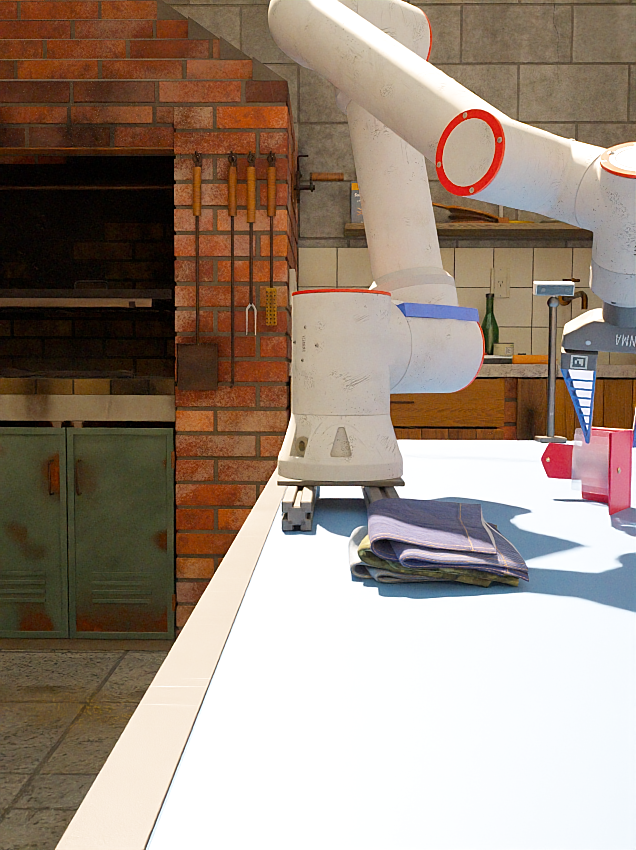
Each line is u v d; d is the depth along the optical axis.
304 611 0.550
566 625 0.522
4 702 2.235
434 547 0.609
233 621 0.538
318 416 0.951
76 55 2.598
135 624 2.613
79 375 2.593
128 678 2.409
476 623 0.525
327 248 3.278
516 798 0.308
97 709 2.184
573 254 3.262
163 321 3.248
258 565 0.682
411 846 0.276
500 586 0.617
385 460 0.952
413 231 1.062
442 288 1.052
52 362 3.268
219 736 0.359
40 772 1.843
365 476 0.938
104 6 2.666
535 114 3.240
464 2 3.219
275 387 2.569
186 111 2.524
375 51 0.898
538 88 3.234
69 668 2.490
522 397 2.667
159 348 3.256
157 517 2.593
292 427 0.978
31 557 2.608
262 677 0.430
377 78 0.888
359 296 0.940
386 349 0.968
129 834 0.288
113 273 3.244
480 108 0.816
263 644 0.482
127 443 2.581
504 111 3.241
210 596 0.598
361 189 1.101
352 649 0.474
